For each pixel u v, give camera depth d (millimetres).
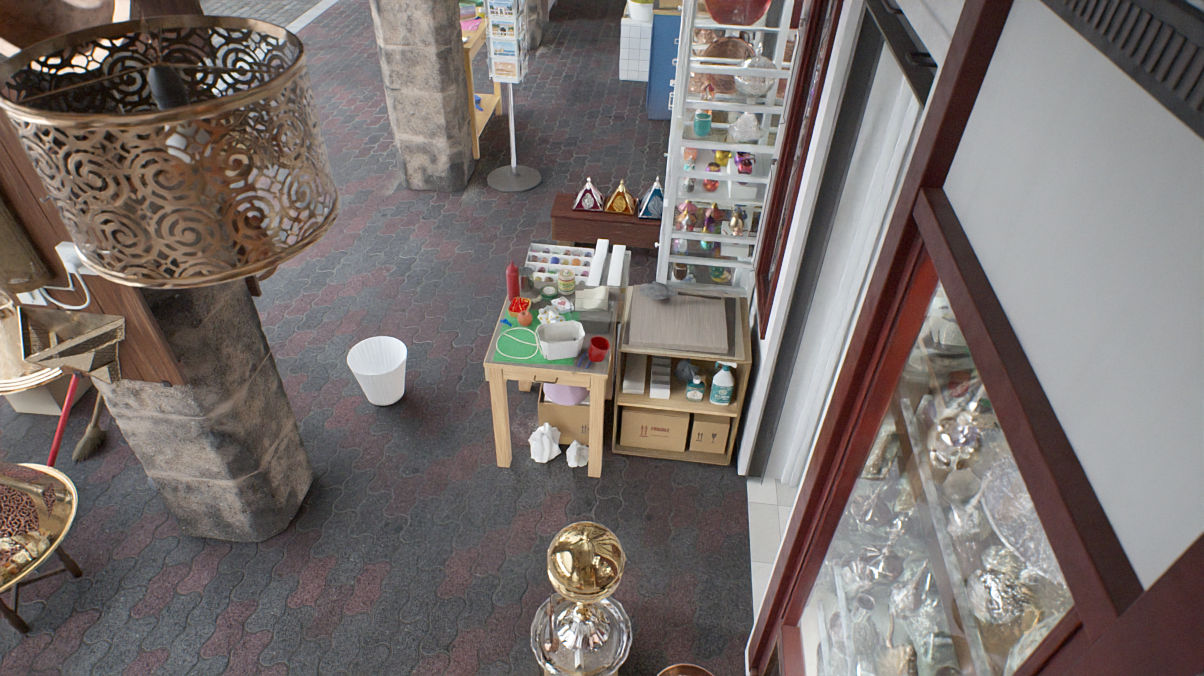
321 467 3329
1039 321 936
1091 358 820
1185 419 672
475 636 2739
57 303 2087
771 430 3133
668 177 3064
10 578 2444
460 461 3373
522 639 2733
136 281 985
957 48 1189
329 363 3858
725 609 2845
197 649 2680
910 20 1484
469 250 4698
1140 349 741
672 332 2997
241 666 2636
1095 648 702
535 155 5731
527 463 3374
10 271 1981
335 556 2985
